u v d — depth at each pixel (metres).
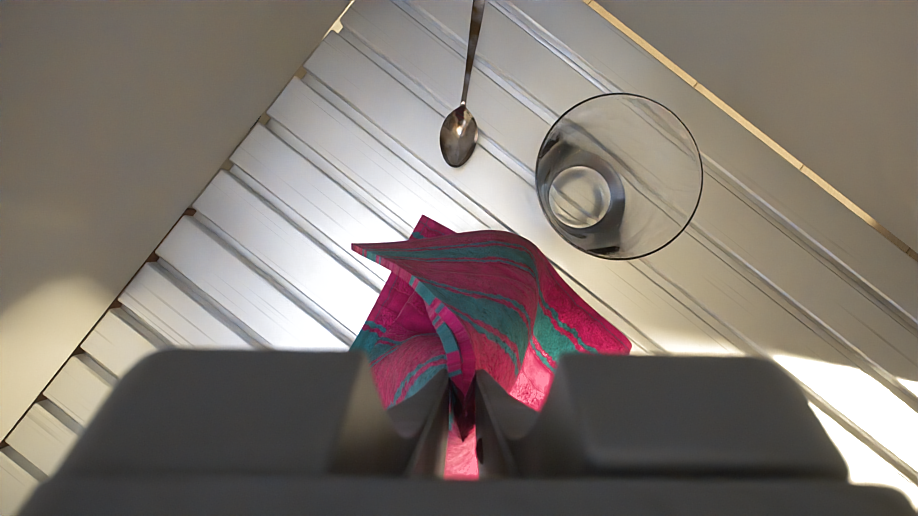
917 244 0.364
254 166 0.373
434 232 0.369
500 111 0.374
